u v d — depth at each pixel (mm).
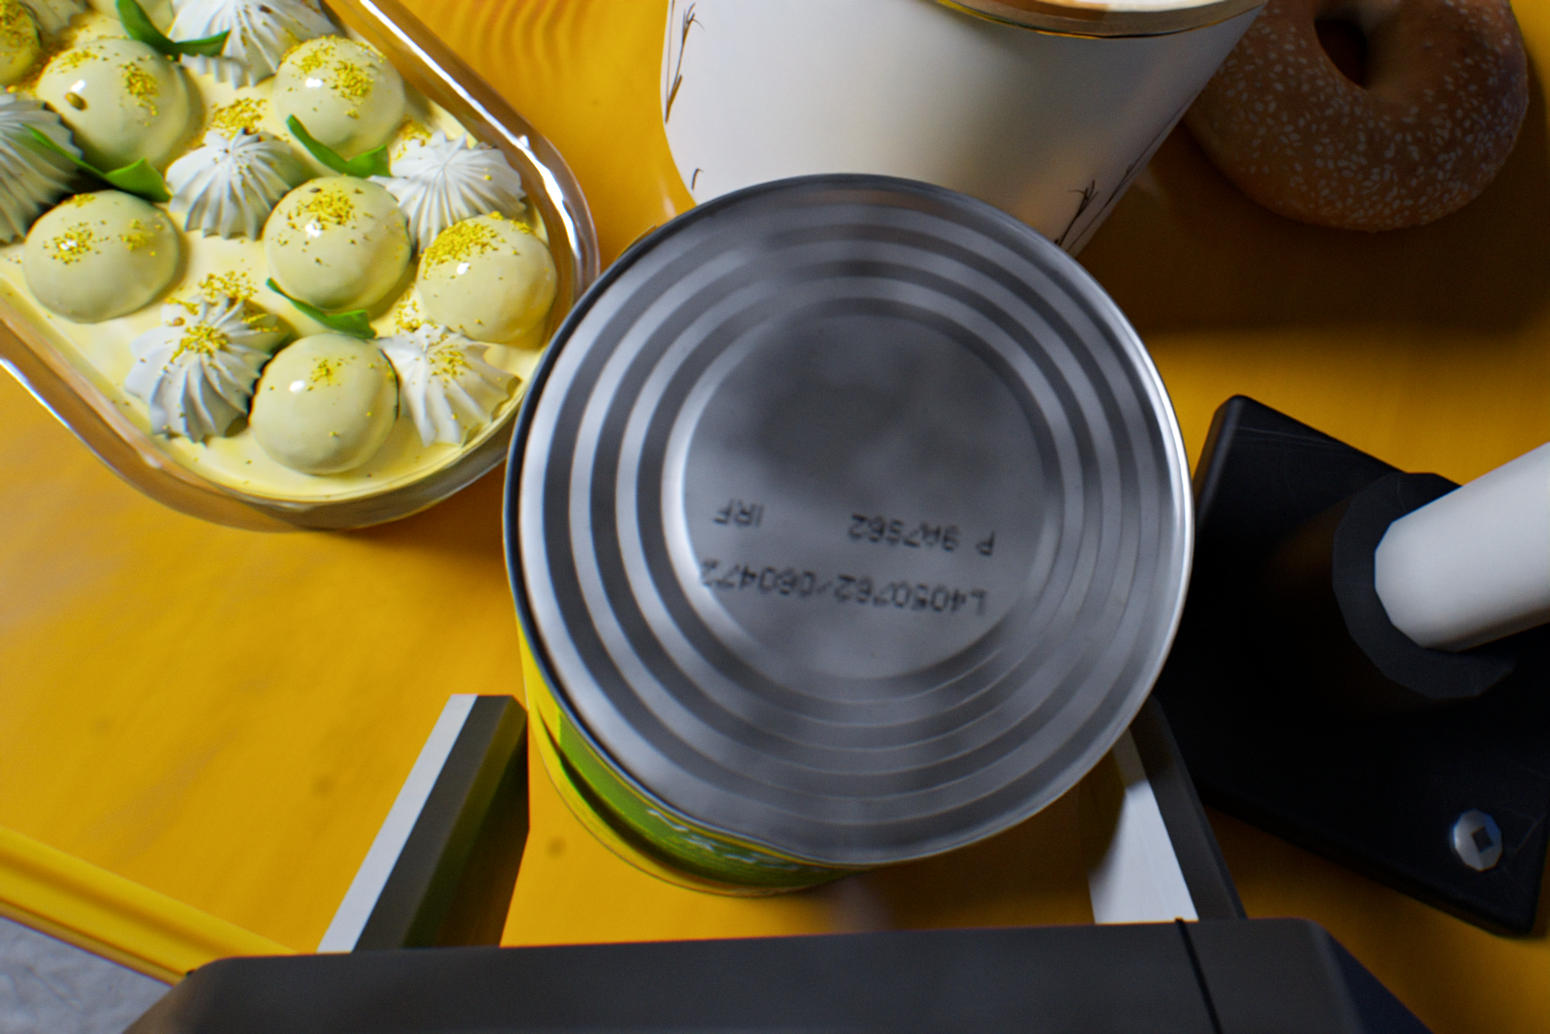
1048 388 179
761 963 123
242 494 213
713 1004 119
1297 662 249
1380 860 258
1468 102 316
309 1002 116
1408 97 316
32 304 211
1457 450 310
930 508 169
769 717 155
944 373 176
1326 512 251
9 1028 901
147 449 240
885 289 179
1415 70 321
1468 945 268
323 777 228
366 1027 114
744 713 155
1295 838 259
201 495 239
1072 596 170
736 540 161
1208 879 155
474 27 286
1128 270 305
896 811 155
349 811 227
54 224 205
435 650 240
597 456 161
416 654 239
